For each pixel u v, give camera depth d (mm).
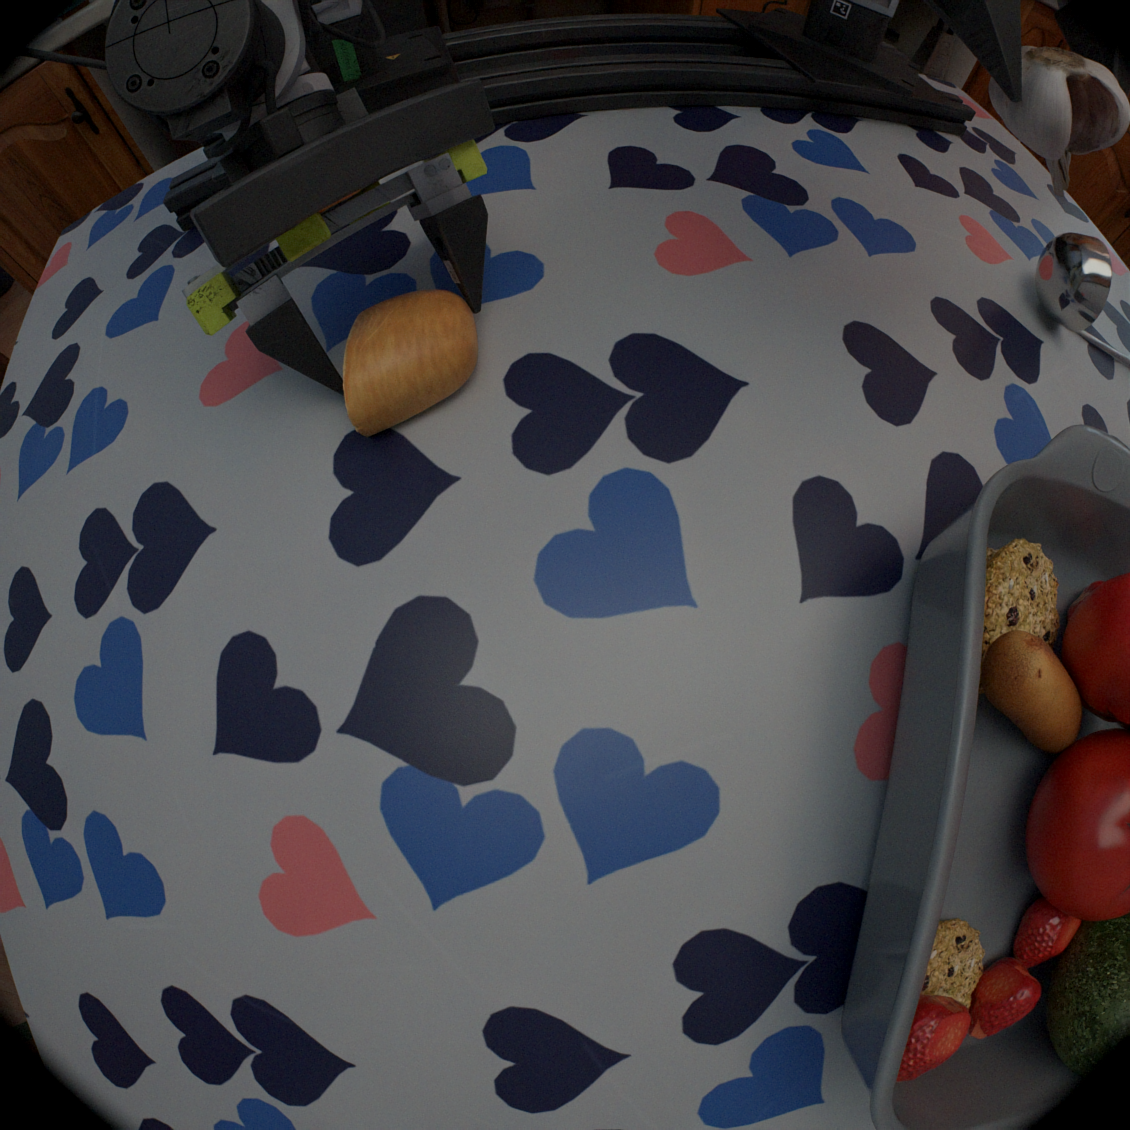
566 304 277
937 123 363
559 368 265
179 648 223
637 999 179
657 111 346
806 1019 171
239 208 132
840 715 215
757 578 234
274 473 249
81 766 201
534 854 200
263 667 221
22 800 190
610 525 241
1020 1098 95
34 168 527
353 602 231
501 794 208
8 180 511
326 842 199
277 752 210
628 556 237
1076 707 159
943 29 767
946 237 312
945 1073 126
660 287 281
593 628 228
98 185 653
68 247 334
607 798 207
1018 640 157
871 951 155
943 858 125
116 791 199
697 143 331
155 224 326
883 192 324
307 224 186
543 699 219
